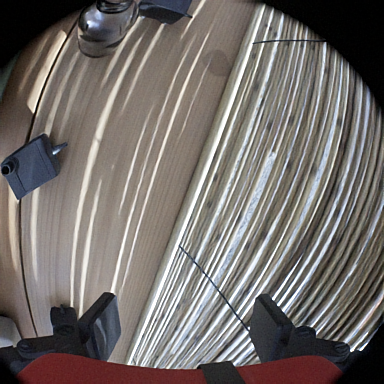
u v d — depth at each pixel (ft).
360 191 0.274
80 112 0.500
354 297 0.257
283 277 0.411
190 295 0.689
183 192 0.770
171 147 0.672
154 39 0.466
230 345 0.494
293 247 0.406
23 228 0.562
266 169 4.301
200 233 0.688
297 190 0.412
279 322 0.254
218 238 0.615
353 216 0.283
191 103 0.626
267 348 0.261
